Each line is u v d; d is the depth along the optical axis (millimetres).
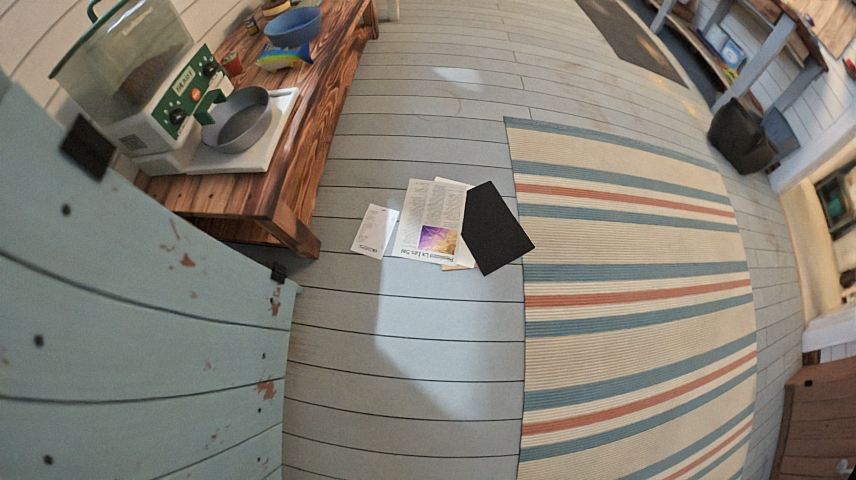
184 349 219
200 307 254
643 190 687
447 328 568
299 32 504
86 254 109
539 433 467
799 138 436
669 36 1264
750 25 528
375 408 506
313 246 595
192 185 401
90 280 112
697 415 413
